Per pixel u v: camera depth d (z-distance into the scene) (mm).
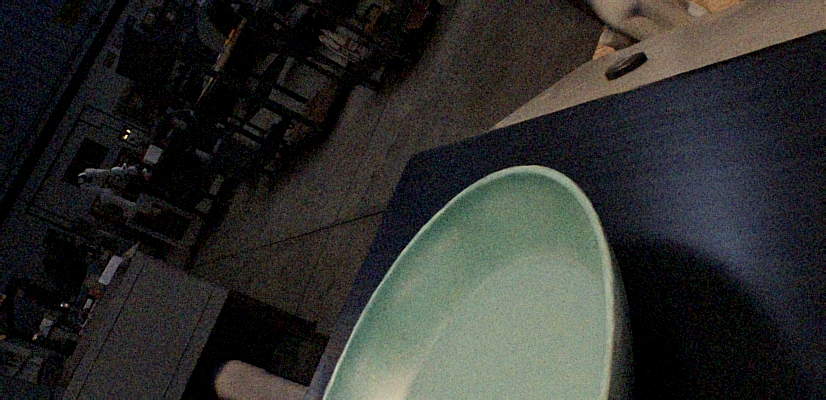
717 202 176
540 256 223
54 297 9063
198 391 3547
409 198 363
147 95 14797
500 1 3543
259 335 3688
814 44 172
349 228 4009
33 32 14165
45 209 13829
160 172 8593
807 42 174
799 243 150
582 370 183
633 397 157
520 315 218
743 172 173
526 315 216
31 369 3821
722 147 183
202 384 3557
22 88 13976
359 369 267
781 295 148
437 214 250
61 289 13812
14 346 5081
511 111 2842
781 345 143
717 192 177
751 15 286
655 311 177
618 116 231
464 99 3359
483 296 243
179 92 14658
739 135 180
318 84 7069
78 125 14268
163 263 2478
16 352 4678
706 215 177
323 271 4068
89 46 14519
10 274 13526
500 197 229
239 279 6073
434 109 3669
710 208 177
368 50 4657
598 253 187
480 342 231
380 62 4395
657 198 196
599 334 183
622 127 226
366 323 268
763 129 174
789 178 160
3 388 2638
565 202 198
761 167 169
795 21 240
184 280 2494
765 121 174
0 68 13877
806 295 143
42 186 13901
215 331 3610
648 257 188
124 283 2421
